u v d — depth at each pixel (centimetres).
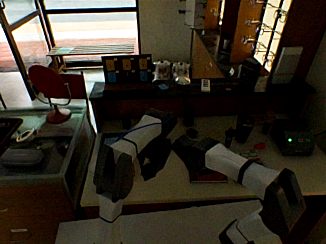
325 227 129.8
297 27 122.2
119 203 61.7
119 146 60.2
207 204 128.7
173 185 102.0
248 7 179.1
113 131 132.9
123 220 91.1
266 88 122.6
